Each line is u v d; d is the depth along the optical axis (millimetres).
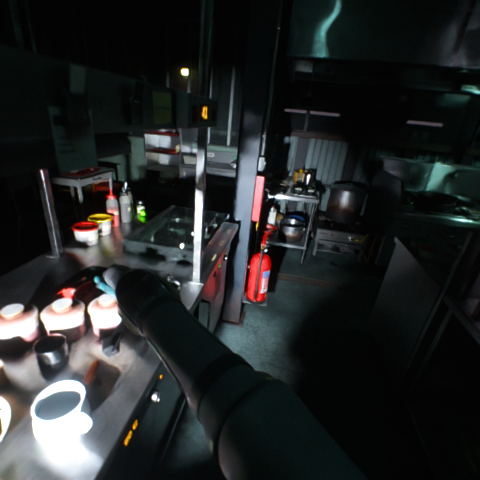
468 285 1280
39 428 543
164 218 1741
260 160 1765
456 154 3724
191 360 229
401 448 1512
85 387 680
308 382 1842
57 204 3172
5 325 733
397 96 3221
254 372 205
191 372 220
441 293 1403
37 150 604
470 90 3195
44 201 1154
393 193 3025
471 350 1476
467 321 1191
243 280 2126
